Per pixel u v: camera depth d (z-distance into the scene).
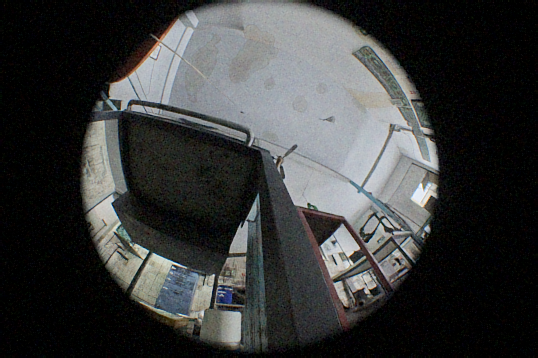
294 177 3.758
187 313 0.773
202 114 0.292
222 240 0.463
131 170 0.387
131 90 1.195
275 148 3.083
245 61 2.167
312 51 1.655
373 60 0.947
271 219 0.106
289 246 0.076
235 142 0.337
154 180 0.419
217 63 2.136
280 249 0.072
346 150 3.368
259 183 0.213
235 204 0.487
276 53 2.074
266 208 0.130
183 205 0.486
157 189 0.441
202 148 0.372
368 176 3.098
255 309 0.174
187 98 2.498
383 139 3.141
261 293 0.202
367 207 4.872
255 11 0.922
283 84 2.495
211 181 0.432
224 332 0.069
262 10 0.879
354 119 2.874
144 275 1.129
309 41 1.383
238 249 2.743
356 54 1.081
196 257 0.438
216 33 1.669
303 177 3.773
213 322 0.079
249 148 0.347
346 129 3.039
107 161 1.200
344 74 1.869
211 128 2.175
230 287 1.405
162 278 1.299
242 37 1.807
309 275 0.056
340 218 0.588
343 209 4.687
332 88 2.481
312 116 2.892
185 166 0.398
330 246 3.861
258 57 2.128
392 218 1.773
